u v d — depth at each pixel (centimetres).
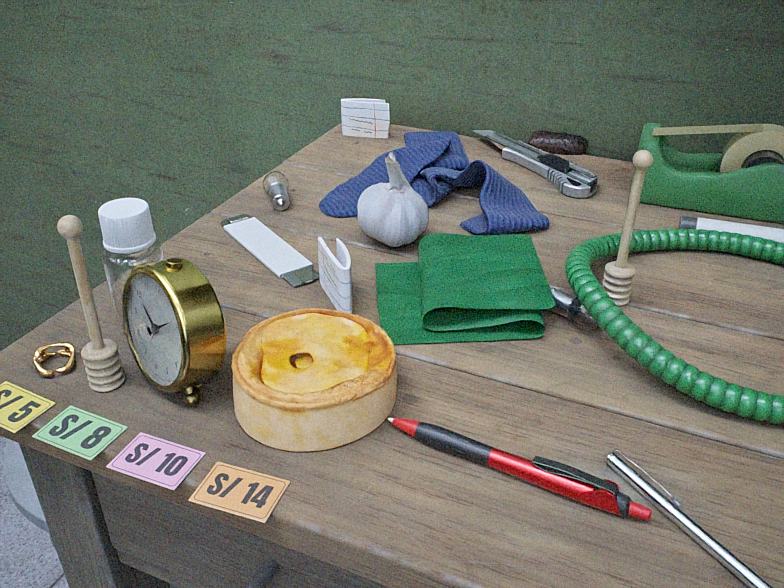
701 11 66.8
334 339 44.3
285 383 41.0
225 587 47.4
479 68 77.6
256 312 51.7
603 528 36.0
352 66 83.4
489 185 63.2
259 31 86.1
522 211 63.4
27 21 99.8
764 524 36.3
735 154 63.4
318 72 85.6
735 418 42.7
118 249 45.7
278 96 89.3
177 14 89.6
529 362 47.0
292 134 91.2
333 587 42.4
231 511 36.7
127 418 42.4
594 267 57.0
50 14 97.6
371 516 36.6
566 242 60.3
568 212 65.0
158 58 93.9
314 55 84.7
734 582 33.5
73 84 101.9
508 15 73.8
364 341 44.3
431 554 34.7
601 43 71.5
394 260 57.8
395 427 41.9
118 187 108.0
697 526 35.3
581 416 42.8
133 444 40.5
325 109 87.6
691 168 67.7
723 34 66.9
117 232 45.1
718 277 55.8
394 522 36.3
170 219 106.8
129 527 48.7
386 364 41.8
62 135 107.5
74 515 49.8
